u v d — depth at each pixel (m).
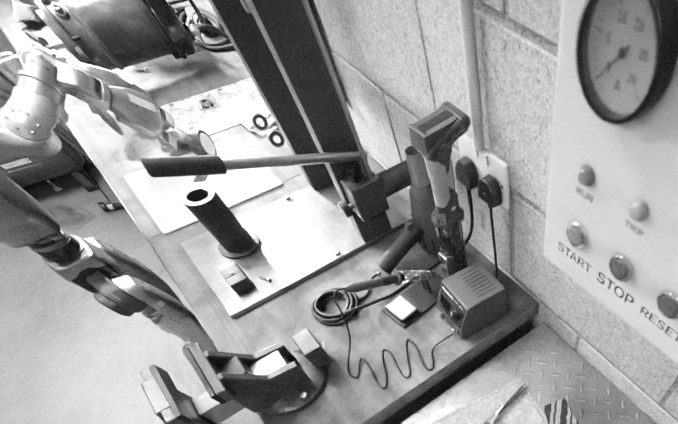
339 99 0.712
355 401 0.771
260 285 0.896
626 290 0.414
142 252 2.220
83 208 2.376
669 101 0.266
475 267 0.811
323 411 0.762
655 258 0.356
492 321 0.847
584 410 0.810
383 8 0.690
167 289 1.449
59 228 1.077
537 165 0.614
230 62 1.350
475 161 0.722
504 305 0.828
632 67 0.264
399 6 0.653
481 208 0.827
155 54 1.227
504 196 0.717
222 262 0.929
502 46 0.530
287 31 0.614
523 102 0.558
